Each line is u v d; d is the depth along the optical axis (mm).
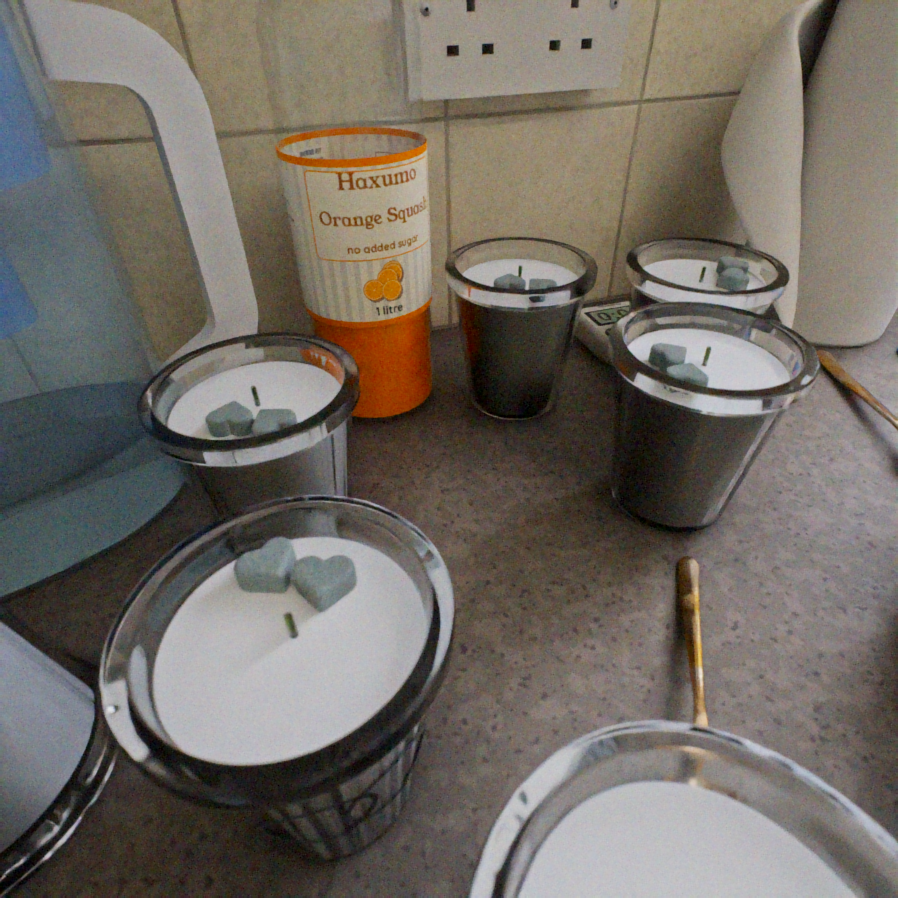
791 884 115
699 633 243
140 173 345
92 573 281
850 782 206
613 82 380
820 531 298
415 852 190
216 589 171
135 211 356
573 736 218
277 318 427
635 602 265
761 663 241
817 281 420
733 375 260
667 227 495
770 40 367
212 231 284
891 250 397
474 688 233
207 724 140
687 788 127
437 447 355
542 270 358
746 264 341
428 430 369
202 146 264
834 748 214
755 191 387
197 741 136
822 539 293
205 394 253
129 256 369
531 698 230
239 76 334
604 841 120
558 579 276
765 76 366
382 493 323
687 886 114
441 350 449
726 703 227
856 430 364
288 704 143
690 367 251
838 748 214
